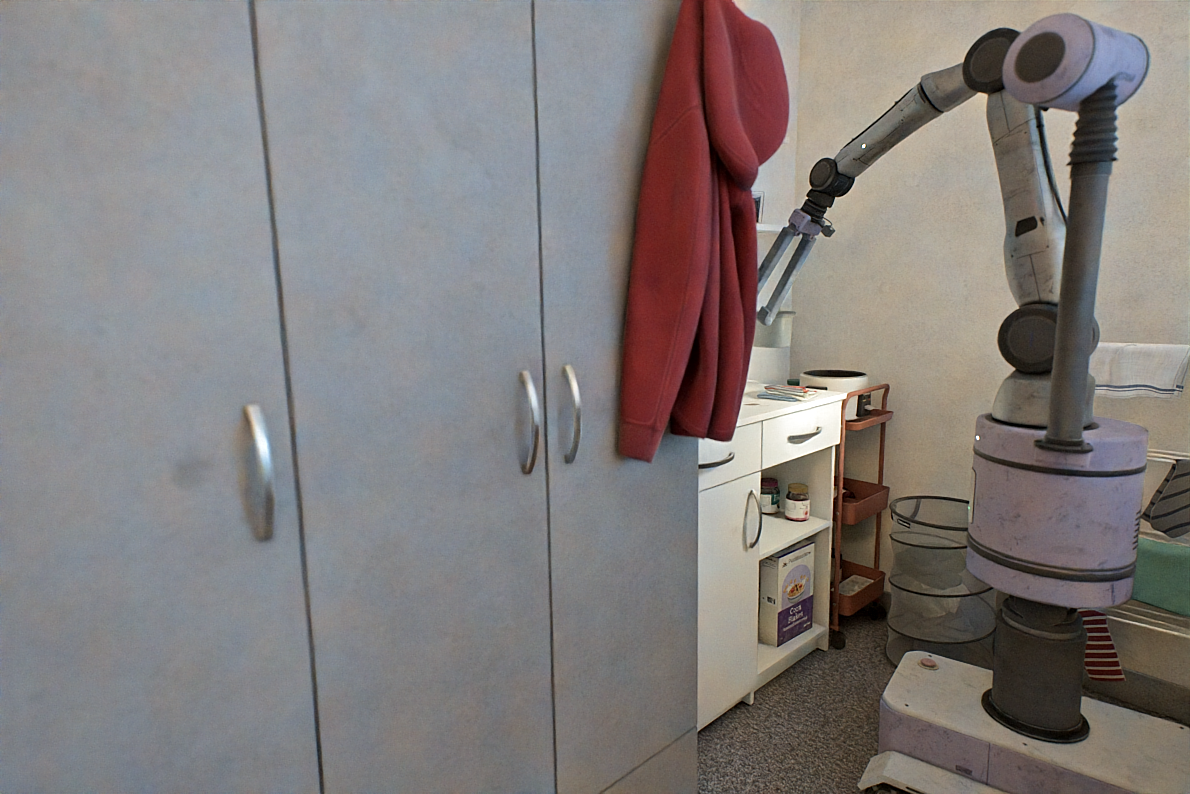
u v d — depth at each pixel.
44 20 0.655
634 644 1.320
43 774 0.717
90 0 0.676
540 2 1.022
